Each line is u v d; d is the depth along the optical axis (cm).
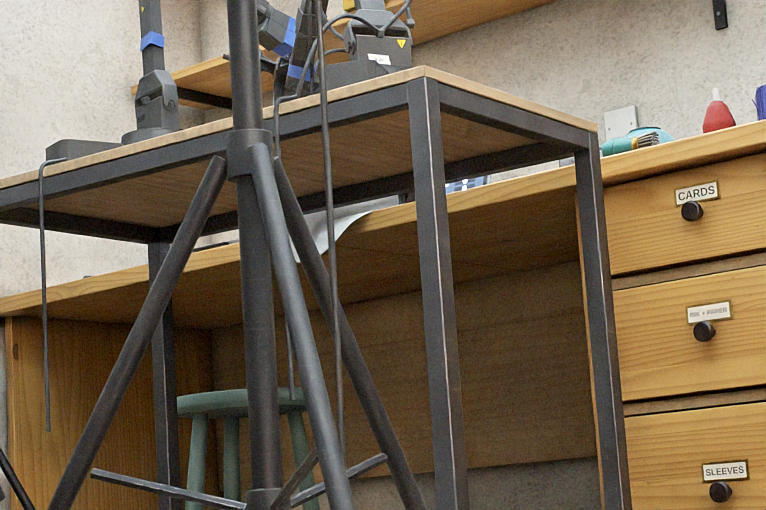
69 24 383.7
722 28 317.6
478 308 345.0
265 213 132.4
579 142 239.1
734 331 237.3
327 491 116.6
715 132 238.2
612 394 235.0
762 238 235.7
